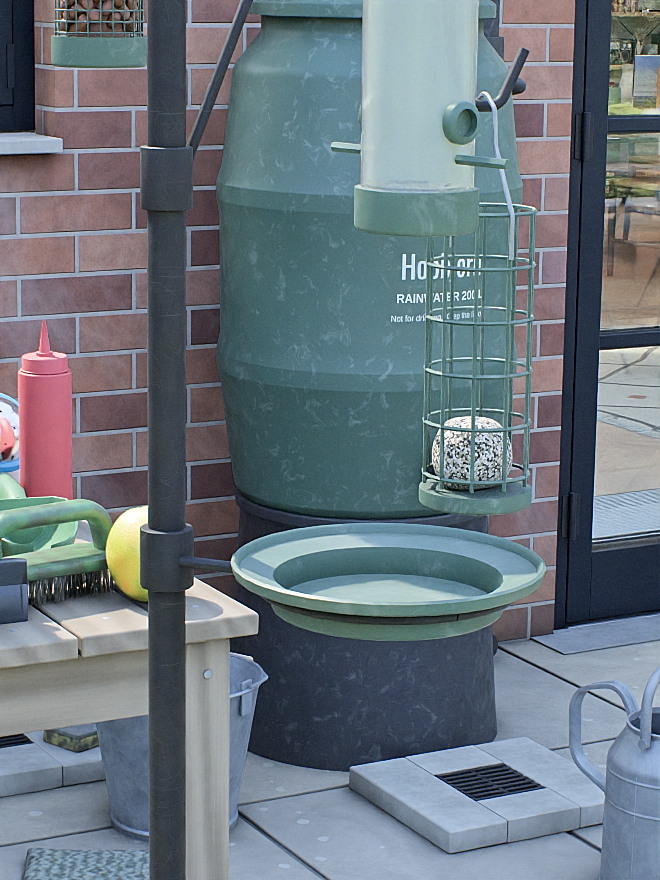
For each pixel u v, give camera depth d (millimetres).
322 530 1512
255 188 3804
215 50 4160
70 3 1620
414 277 3765
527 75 4488
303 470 3867
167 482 1466
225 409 4024
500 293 3890
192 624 1941
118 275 4153
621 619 4881
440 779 3800
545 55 4499
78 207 4091
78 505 2006
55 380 2231
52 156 4049
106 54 1614
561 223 4591
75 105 4051
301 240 3770
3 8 4087
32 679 1913
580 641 4718
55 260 4089
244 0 1438
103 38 1612
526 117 4505
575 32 4558
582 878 3485
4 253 4040
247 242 3847
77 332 4135
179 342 1451
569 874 3500
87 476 4198
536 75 4498
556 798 3713
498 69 3844
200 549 4339
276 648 3970
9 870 3486
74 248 4102
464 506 1556
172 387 1454
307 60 3747
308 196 3743
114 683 1951
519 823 3626
